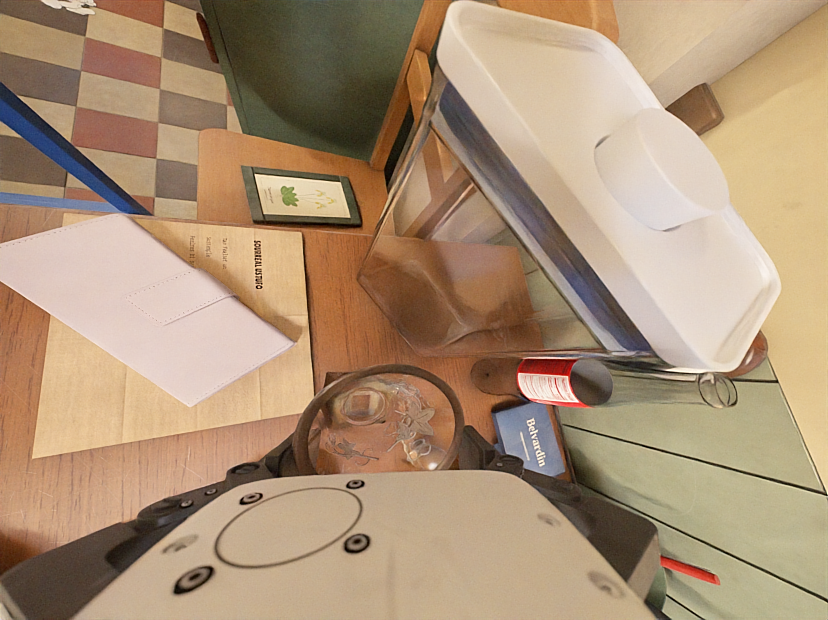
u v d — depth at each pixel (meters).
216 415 0.211
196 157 0.954
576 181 0.077
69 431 0.179
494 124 0.073
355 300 0.284
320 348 0.258
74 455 0.180
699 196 0.078
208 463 0.205
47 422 0.176
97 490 0.180
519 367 0.240
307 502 0.068
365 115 0.630
